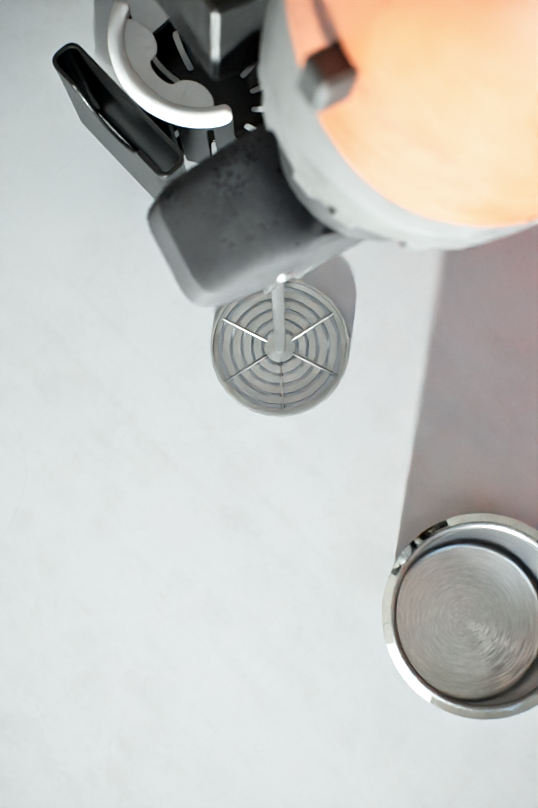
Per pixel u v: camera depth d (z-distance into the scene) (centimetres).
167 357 80.4
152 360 80.4
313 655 77.1
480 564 77.8
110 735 76.5
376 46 26.6
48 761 76.3
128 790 75.9
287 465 79.1
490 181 29.9
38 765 76.3
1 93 83.7
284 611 77.6
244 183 44.2
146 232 81.9
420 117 28.1
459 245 38.6
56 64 74.3
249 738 76.3
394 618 70.6
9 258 81.7
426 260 81.3
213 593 77.9
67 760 76.3
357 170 34.4
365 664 77.0
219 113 72.9
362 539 78.3
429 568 77.8
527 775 75.7
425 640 77.1
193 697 76.8
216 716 76.6
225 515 78.7
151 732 76.5
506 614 77.3
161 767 76.1
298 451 79.3
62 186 82.5
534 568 75.6
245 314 80.8
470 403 79.6
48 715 76.8
